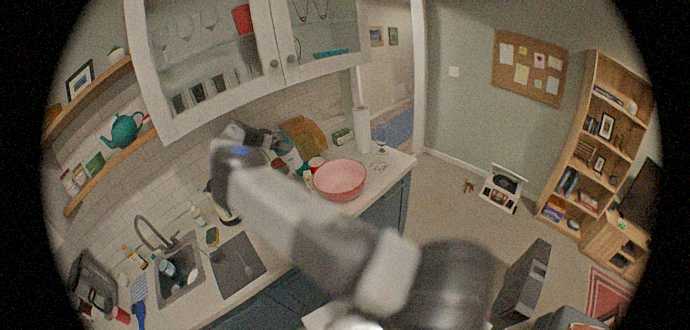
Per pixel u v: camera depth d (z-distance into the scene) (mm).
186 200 804
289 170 1012
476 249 171
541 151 1384
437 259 183
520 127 1495
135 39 231
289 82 712
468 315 119
